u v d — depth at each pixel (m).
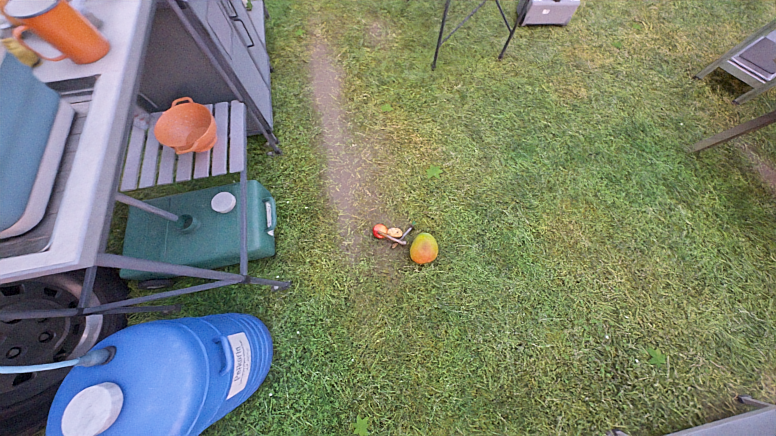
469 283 1.060
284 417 0.893
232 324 0.818
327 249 1.117
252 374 0.802
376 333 0.976
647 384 0.922
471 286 1.056
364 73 1.507
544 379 0.932
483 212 1.169
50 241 0.326
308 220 1.168
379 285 1.050
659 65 1.516
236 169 0.846
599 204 1.180
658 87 1.443
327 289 1.054
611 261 1.092
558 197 1.206
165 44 0.795
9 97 0.339
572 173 1.222
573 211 1.179
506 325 0.993
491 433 0.866
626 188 1.222
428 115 1.394
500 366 0.944
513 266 1.080
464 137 1.333
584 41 1.612
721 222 1.156
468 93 1.419
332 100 1.436
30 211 0.345
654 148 1.272
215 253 0.921
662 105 1.400
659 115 1.387
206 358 0.618
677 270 1.066
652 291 1.045
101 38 0.446
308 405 0.905
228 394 0.688
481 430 0.876
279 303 1.034
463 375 0.938
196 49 0.828
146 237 0.943
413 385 0.927
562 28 1.657
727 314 1.010
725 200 1.181
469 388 0.909
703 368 0.943
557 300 1.027
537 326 0.983
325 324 0.992
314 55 1.573
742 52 1.353
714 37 1.616
